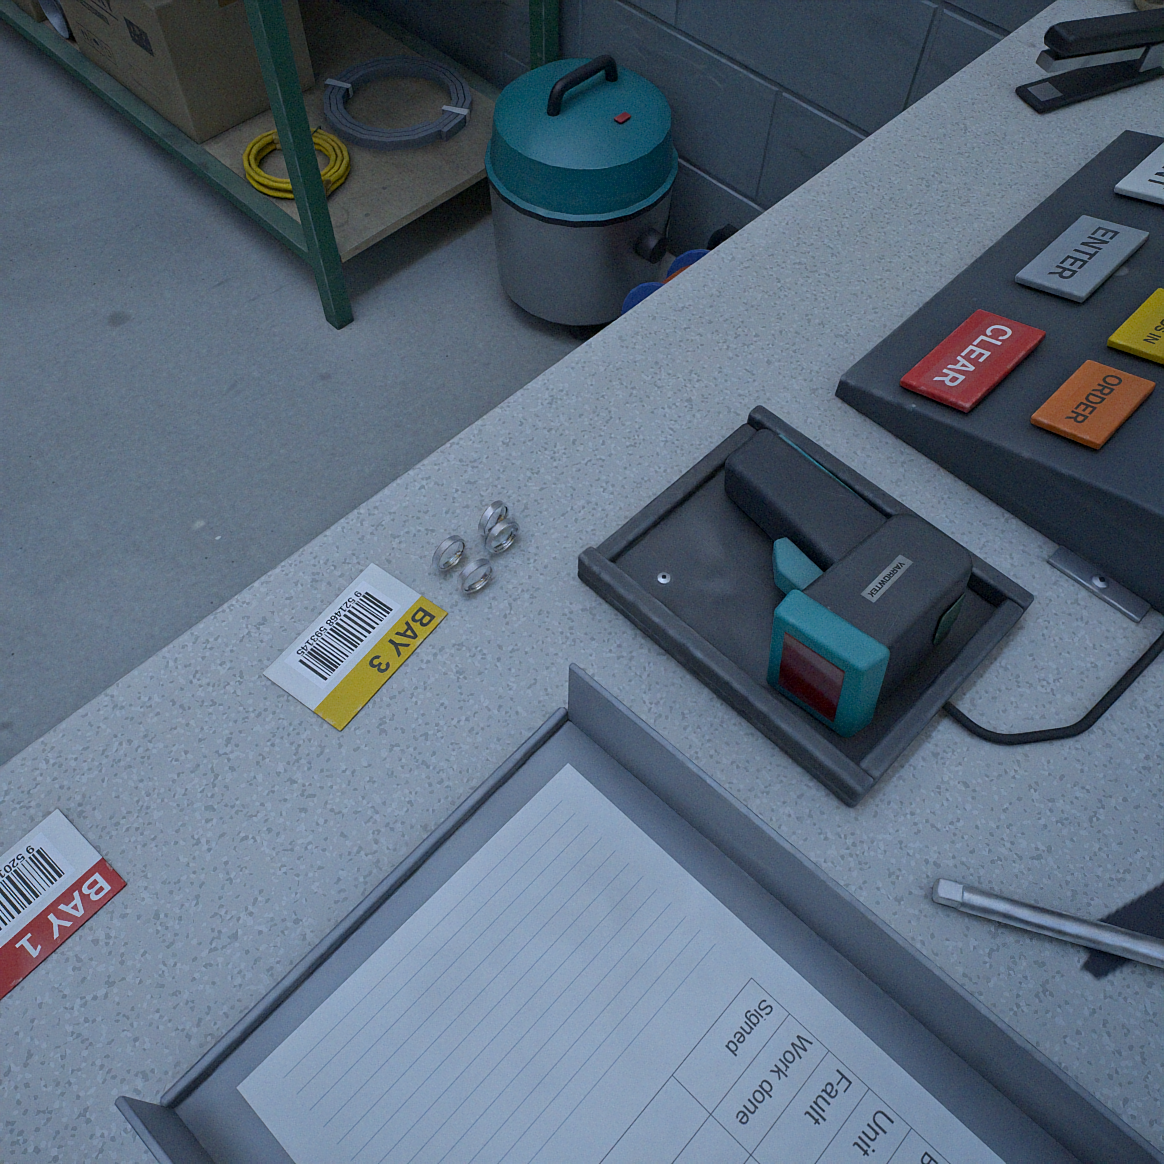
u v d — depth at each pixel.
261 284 2.032
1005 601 0.564
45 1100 0.447
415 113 2.075
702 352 0.693
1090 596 0.594
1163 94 0.860
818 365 0.688
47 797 0.520
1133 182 0.739
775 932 0.486
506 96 1.703
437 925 0.485
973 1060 0.450
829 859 0.509
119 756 0.532
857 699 0.497
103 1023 0.464
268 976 0.476
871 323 0.710
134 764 0.530
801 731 0.520
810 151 1.683
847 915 0.445
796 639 0.501
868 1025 0.465
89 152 2.243
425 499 0.623
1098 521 0.578
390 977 0.472
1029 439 0.595
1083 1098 0.396
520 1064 0.453
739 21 1.628
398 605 0.581
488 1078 0.450
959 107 0.846
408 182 1.959
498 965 0.475
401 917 0.487
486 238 2.115
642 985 0.472
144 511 1.734
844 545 0.545
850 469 0.611
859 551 0.521
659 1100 0.447
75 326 1.962
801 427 0.659
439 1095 0.446
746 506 0.596
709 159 1.858
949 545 0.519
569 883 0.496
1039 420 0.593
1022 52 0.890
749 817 0.454
